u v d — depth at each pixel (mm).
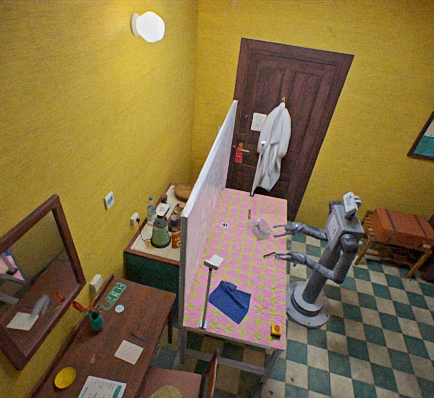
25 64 1094
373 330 2970
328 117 3185
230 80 3204
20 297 1320
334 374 2590
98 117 1621
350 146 3341
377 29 2637
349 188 3672
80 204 1639
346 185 3656
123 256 2412
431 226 3582
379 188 3574
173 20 2333
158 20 1709
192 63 3065
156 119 2449
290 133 3283
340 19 2653
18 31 1041
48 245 1424
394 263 3752
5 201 1140
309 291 2886
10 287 1248
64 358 1782
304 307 2936
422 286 3500
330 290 3307
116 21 1588
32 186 1258
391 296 3332
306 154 3523
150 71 2131
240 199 3329
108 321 1989
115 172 1957
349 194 2273
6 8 985
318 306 2963
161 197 2838
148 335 1943
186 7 2546
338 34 2723
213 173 2306
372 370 2656
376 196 3650
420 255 3674
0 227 1146
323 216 4026
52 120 1286
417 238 3192
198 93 3377
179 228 2570
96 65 1501
